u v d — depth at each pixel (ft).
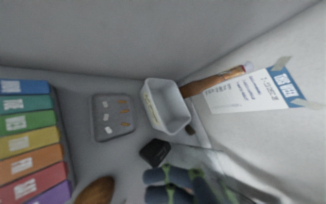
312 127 0.561
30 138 0.291
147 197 0.220
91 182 0.401
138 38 0.405
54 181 0.292
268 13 0.461
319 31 0.488
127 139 0.585
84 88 0.527
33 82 0.342
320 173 0.571
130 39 0.399
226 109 0.922
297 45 0.547
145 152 0.550
